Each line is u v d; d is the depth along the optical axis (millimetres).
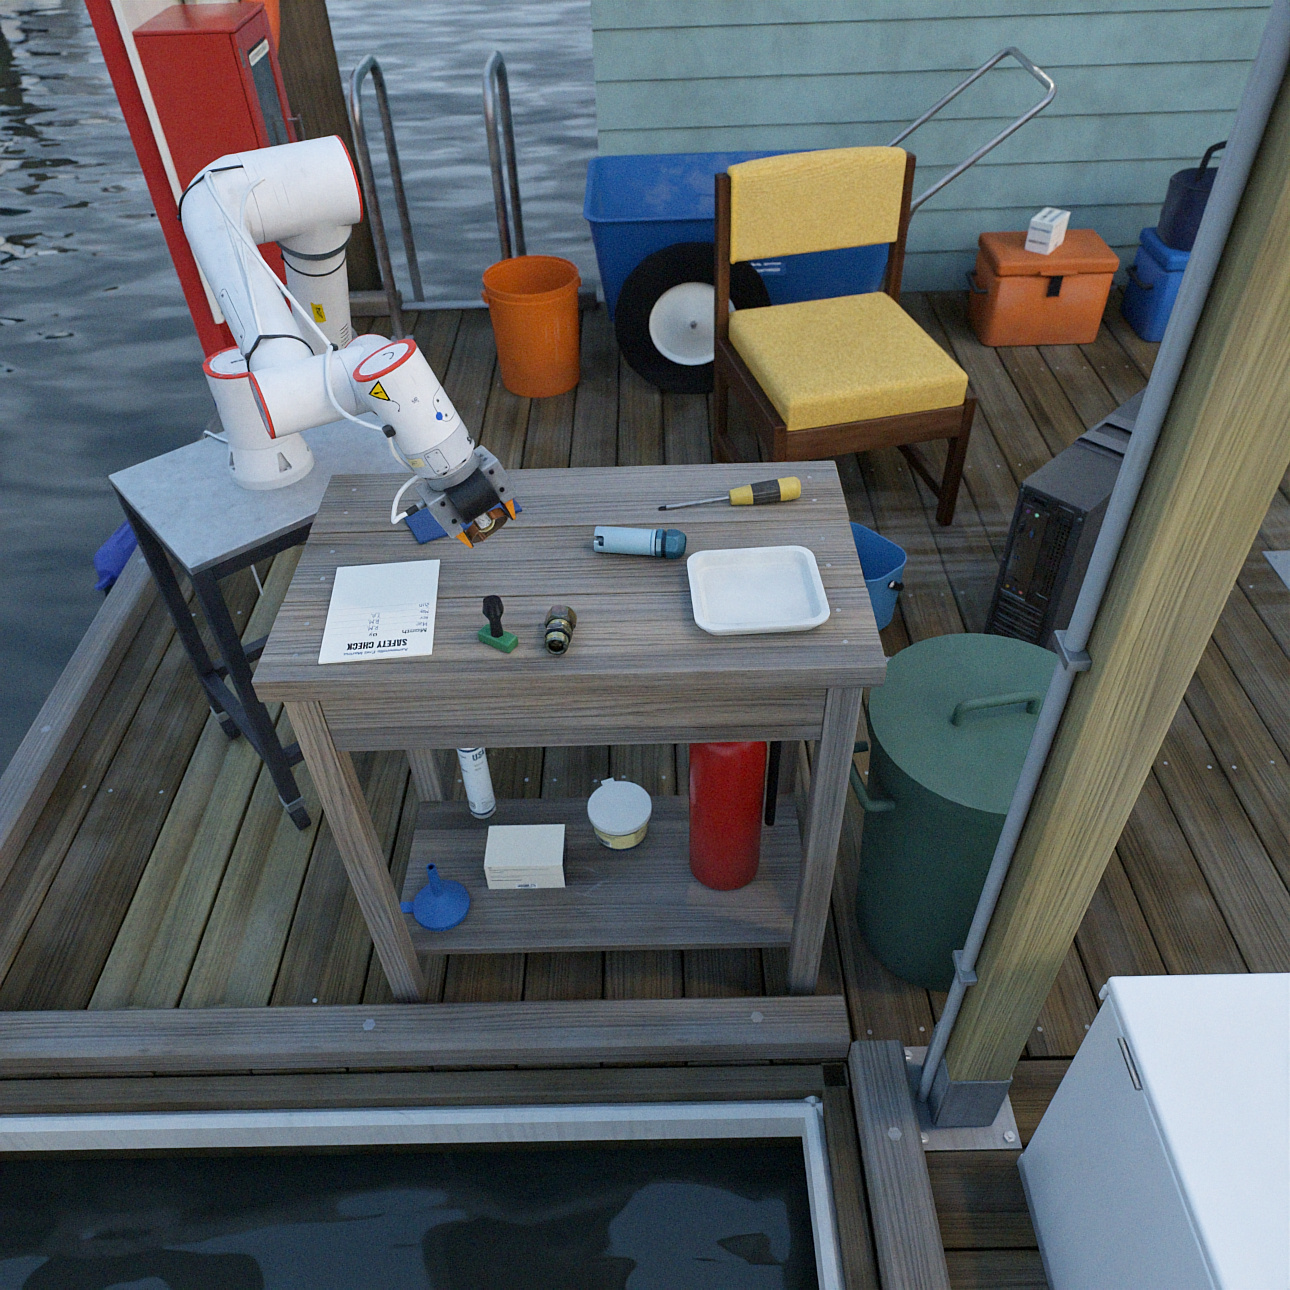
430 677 1276
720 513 1510
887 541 2494
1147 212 3788
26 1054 1744
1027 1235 1558
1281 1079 1171
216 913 2016
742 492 1508
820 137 3607
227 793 2238
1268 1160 1108
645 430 3282
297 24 3463
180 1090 1762
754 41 3407
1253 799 2146
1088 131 3599
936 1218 1521
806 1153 1733
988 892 1305
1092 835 1166
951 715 1591
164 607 2704
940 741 1553
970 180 3707
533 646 1310
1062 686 1057
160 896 2048
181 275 2838
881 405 2553
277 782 2047
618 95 3514
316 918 1999
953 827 1523
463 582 1409
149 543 1981
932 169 3684
